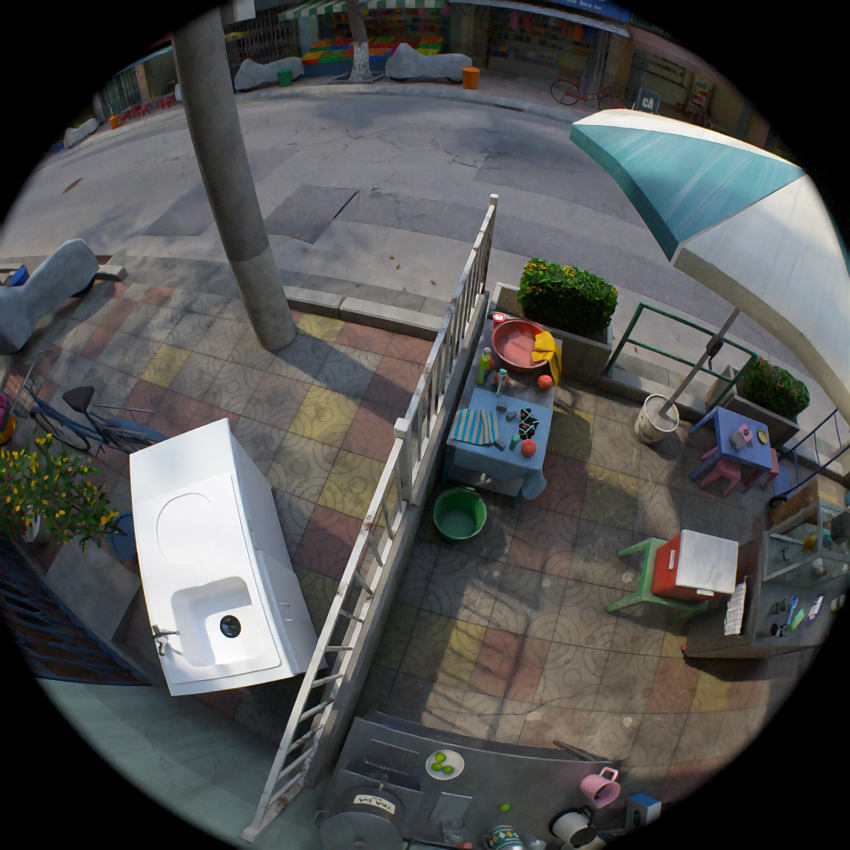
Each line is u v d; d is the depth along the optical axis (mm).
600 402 2954
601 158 1178
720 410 2441
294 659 1491
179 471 1739
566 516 2530
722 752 1522
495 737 1848
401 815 899
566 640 2138
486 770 1215
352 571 1205
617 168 1096
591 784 1057
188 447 1802
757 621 1341
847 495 2397
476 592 2306
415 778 1201
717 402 2681
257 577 1523
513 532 2486
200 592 1559
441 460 2648
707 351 1989
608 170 1157
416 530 2338
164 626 1368
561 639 2143
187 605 1559
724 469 2387
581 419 2880
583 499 2585
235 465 1774
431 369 1586
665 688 1901
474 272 2170
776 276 784
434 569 2376
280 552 2142
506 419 2190
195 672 1284
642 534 2450
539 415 2213
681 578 1610
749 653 1538
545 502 2579
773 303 768
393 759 1231
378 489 1337
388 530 1741
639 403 2956
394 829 756
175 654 1312
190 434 1836
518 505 2572
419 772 1216
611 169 1135
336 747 1666
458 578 2349
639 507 2545
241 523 1633
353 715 1921
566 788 1132
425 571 2370
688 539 1704
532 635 2165
